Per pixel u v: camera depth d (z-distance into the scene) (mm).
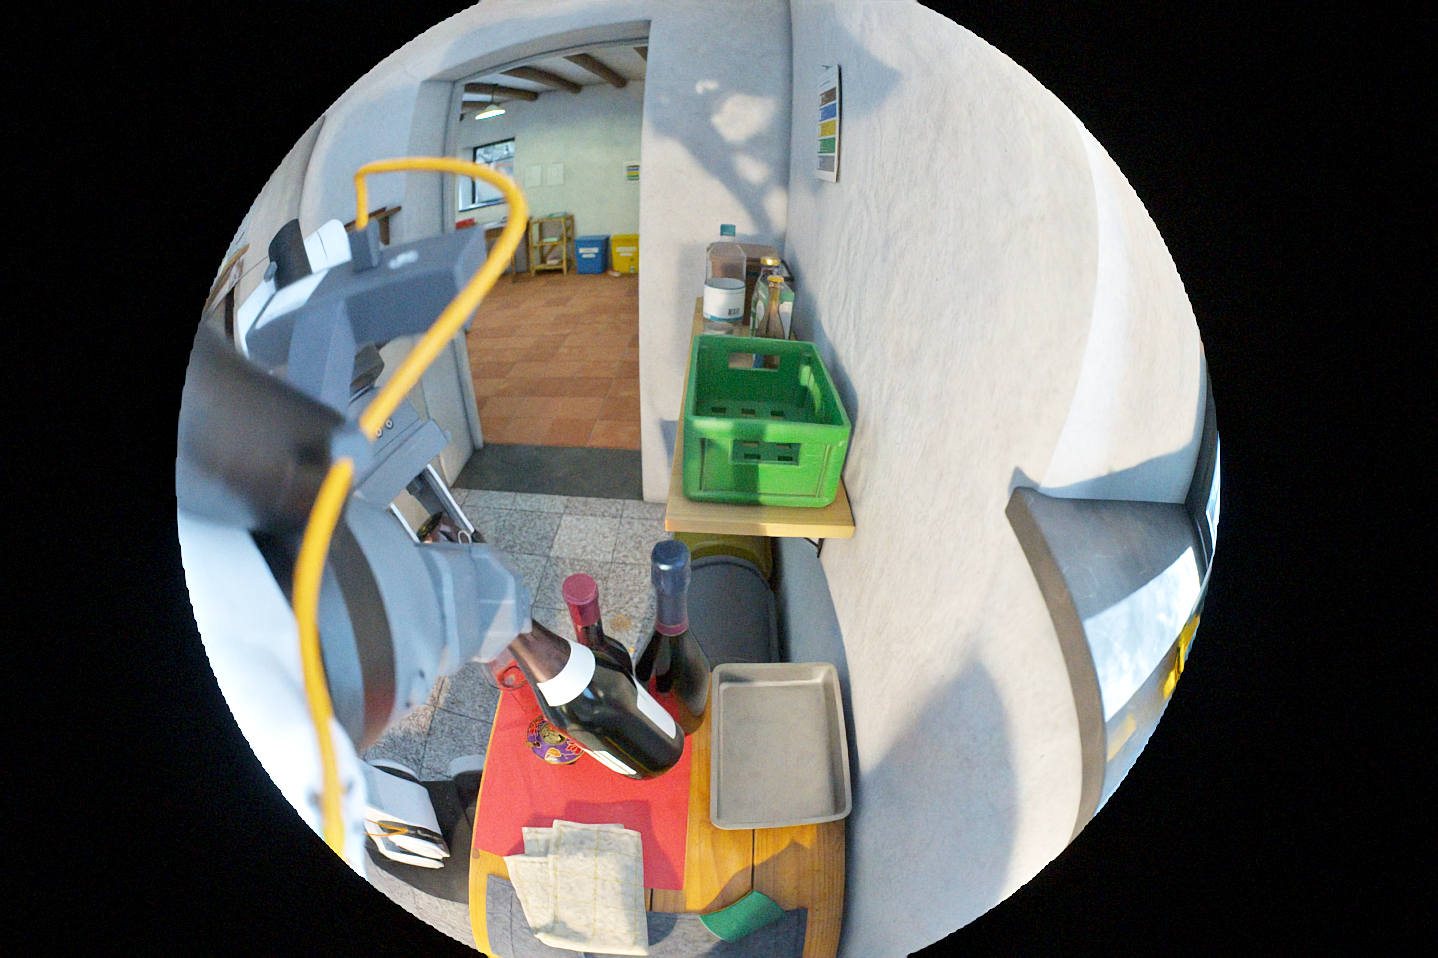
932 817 291
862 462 680
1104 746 107
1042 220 209
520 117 4099
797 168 1144
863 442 677
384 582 110
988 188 271
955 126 283
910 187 436
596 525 1998
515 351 3395
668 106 1148
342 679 76
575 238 5230
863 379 679
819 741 581
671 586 420
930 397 451
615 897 350
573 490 2166
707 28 911
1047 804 141
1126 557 211
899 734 426
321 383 111
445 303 127
